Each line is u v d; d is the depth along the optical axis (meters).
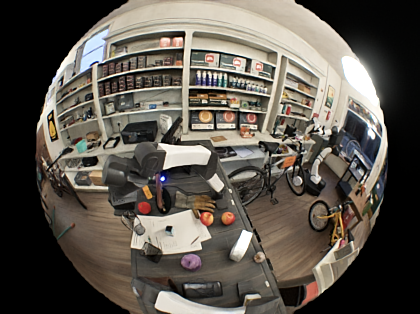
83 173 1.554
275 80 1.442
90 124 1.341
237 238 0.568
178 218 0.641
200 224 0.626
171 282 0.325
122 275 0.653
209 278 0.382
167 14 0.763
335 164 2.486
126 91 1.115
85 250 0.636
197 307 0.098
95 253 0.708
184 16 0.854
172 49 1.015
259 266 0.427
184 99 1.378
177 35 1.026
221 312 0.080
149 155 0.262
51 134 0.856
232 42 1.232
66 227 0.670
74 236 0.677
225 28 0.895
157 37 0.981
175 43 0.965
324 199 1.773
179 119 0.952
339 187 2.029
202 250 0.504
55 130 0.907
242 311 0.072
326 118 2.513
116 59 0.889
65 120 0.932
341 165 2.260
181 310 0.086
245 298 0.206
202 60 1.157
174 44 0.971
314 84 1.704
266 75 1.387
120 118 1.495
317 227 1.198
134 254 0.413
